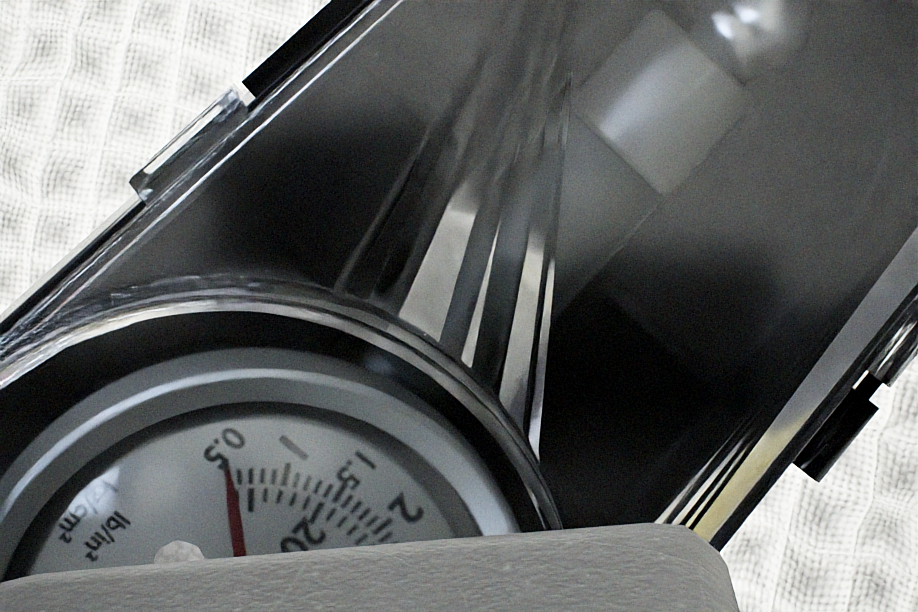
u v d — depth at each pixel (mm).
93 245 201
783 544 315
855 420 208
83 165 341
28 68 342
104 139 339
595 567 93
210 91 334
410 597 92
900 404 309
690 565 93
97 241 201
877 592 312
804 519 314
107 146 339
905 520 310
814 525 313
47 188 342
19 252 344
